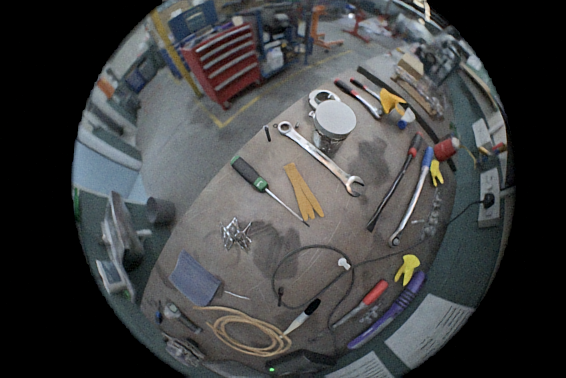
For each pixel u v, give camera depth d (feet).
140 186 3.826
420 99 1.328
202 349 0.489
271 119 4.492
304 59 5.467
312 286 0.848
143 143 4.323
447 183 1.056
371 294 0.756
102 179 1.566
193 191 3.894
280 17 2.541
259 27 2.590
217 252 0.884
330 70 5.281
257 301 0.803
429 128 1.272
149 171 3.997
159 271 0.772
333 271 0.877
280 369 0.408
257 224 0.945
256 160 1.046
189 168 4.061
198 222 0.927
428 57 1.169
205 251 0.879
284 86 4.890
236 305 0.780
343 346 0.644
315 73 5.164
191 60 2.116
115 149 2.091
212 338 0.613
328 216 0.968
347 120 0.760
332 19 8.988
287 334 0.716
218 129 4.396
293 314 0.781
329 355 0.602
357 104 1.206
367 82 1.315
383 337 0.545
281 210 0.970
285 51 3.930
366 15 4.042
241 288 0.825
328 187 1.013
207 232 0.914
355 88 1.266
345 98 1.216
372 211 0.979
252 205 0.973
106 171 1.764
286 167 1.018
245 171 0.930
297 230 0.943
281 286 0.844
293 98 4.733
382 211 0.979
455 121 1.411
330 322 0.755
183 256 0.833
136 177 3.851
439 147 1.036
